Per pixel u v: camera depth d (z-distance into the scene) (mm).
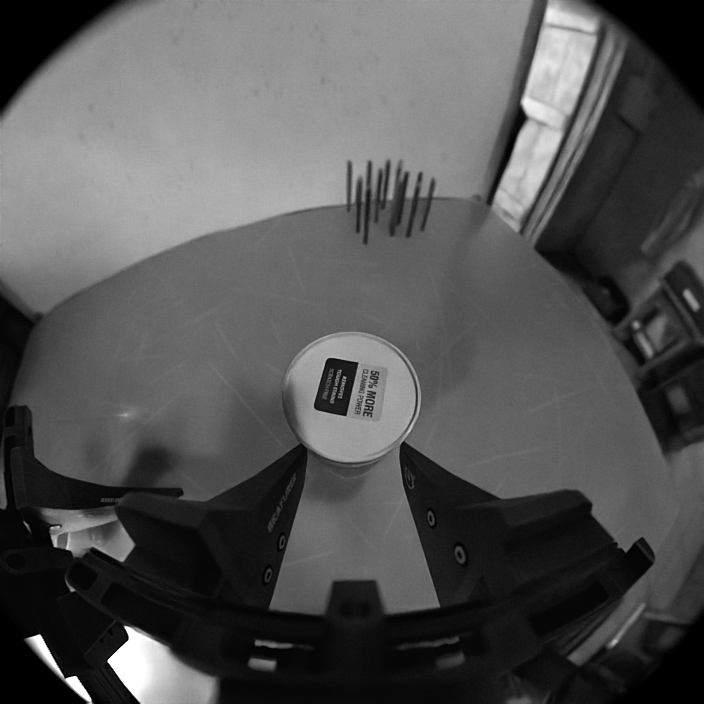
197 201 401
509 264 445
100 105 150
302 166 420
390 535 229
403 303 378
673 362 993
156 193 341
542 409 298
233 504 63
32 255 258
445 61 260
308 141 377
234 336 342
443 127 397
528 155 1214
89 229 313
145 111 207
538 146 1100
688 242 664
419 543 224
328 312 365
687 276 629
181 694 92
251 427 282
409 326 357
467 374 322
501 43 207
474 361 332
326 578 204
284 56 220
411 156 452
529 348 346
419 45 229
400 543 224
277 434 279
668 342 1020
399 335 349
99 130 184
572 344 355
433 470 86
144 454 253
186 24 111
